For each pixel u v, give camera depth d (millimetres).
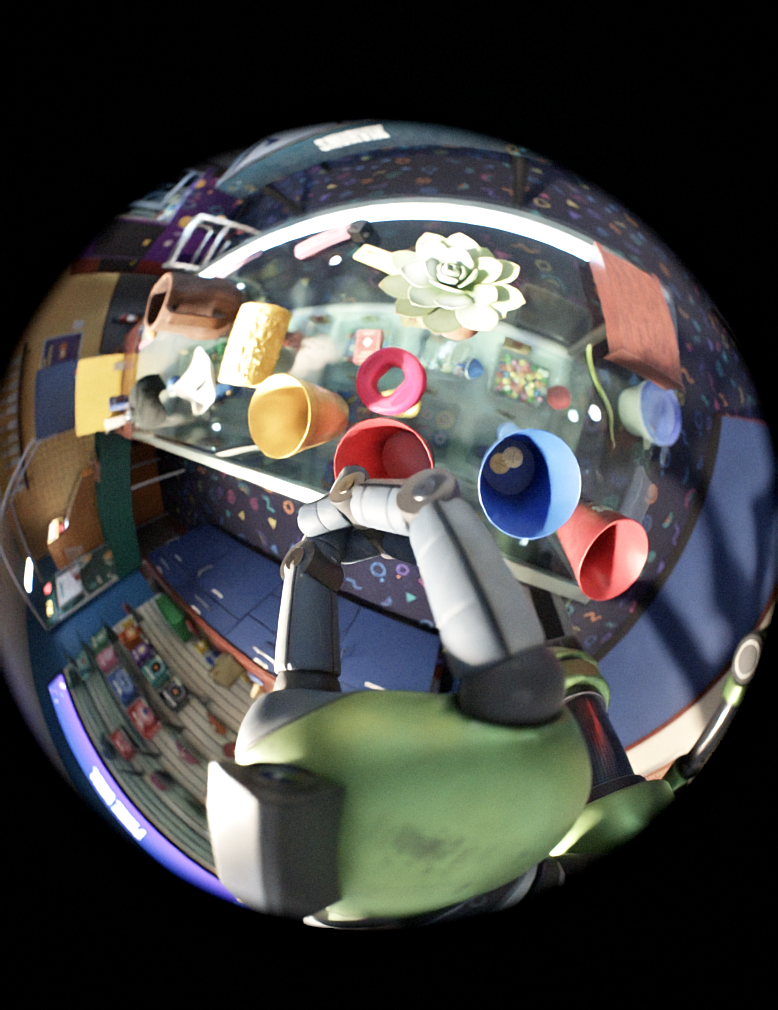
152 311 139
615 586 156
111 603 1158
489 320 123
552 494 185
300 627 66
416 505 58
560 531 226
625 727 444
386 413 253
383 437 263
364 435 220
